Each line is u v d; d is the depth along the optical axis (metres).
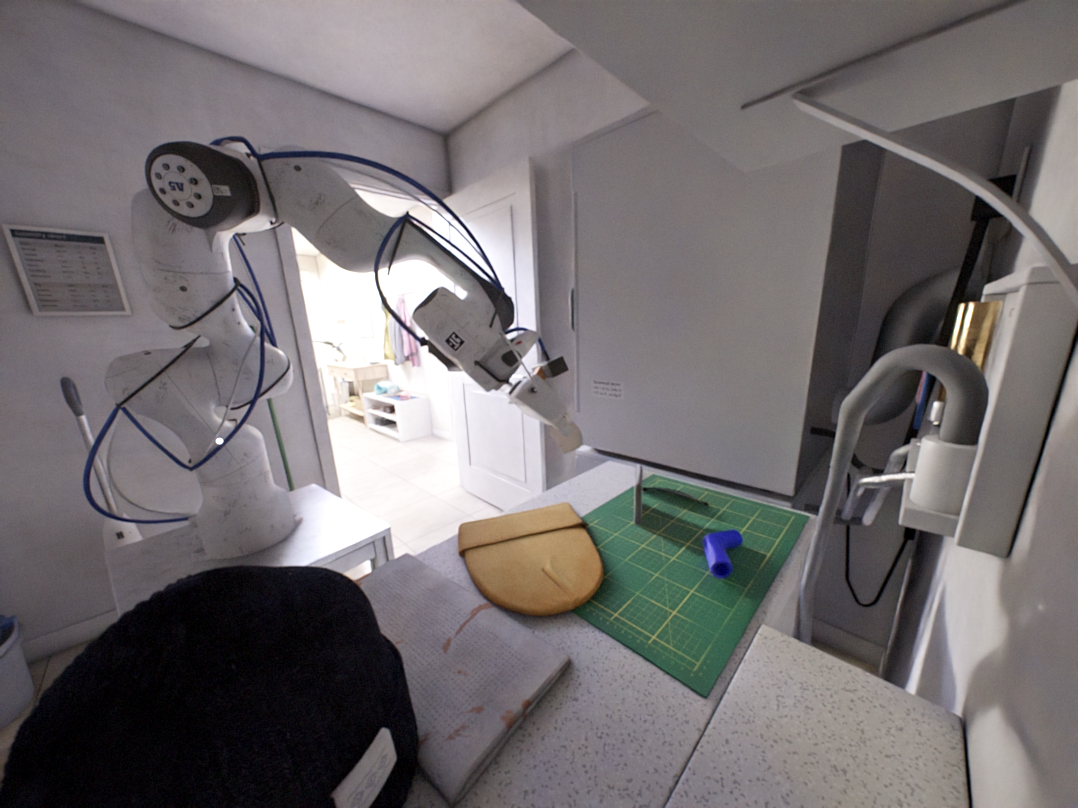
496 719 0.331
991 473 0.299
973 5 0.171
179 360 0.631
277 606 0.221
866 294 1.182
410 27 1.546
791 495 0.794
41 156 1.368
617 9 0.165
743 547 0.578
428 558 0.585
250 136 1.761
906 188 1.078
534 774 0.299
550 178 1.929
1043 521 0.253
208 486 0.690
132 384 0.591
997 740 0.254
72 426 1.512
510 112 2.024
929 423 1.142
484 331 0.600
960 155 0.998
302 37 1.576
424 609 0.465
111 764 0.166
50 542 1.516
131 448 1.637
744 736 0.320
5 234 1.328
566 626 0.444
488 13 1.492
